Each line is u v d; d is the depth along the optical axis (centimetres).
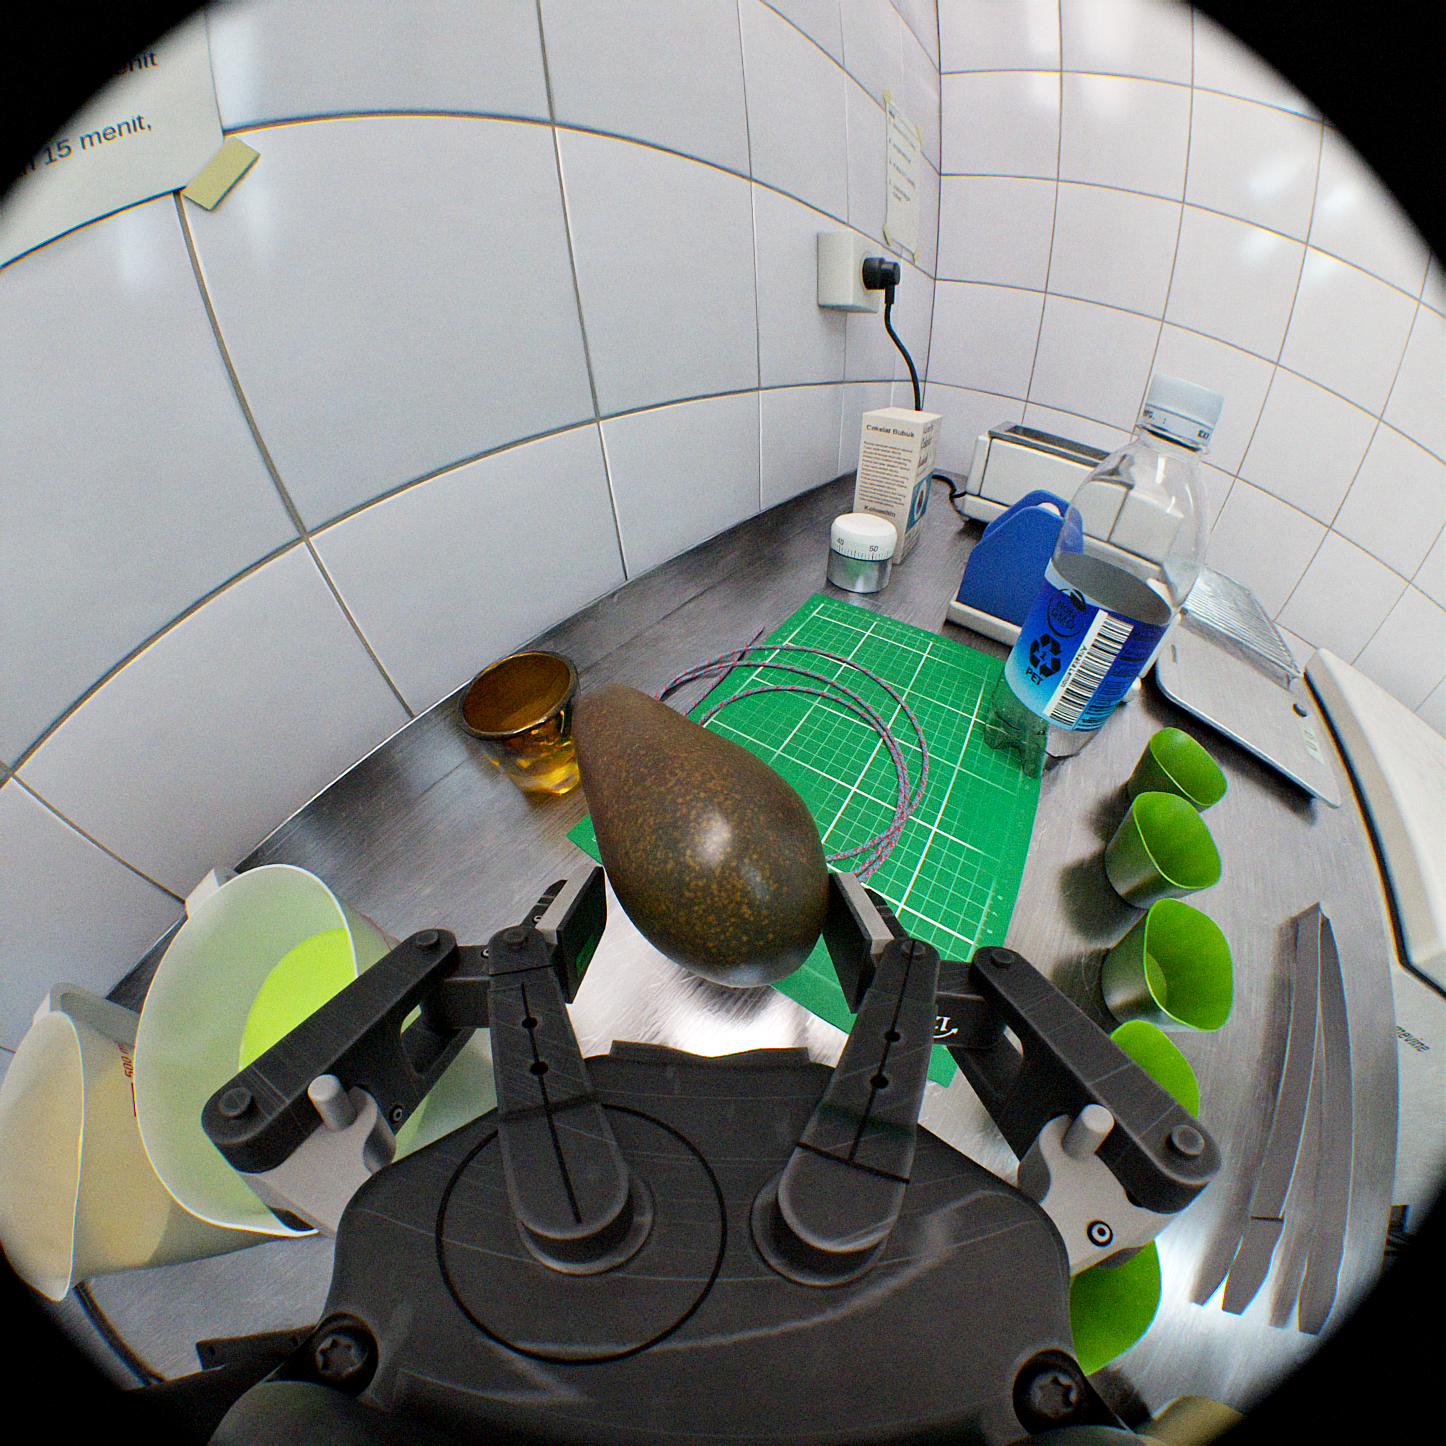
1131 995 11.8
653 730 12.6
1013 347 49.8
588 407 24.4
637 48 8.9
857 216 30.2
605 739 12.9
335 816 21.0
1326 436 19.8
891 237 35.9
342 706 21.1
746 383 33.6
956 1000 6.9
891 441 34.1
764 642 33.4
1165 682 25.2
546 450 24.0
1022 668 20.2
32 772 7.2
